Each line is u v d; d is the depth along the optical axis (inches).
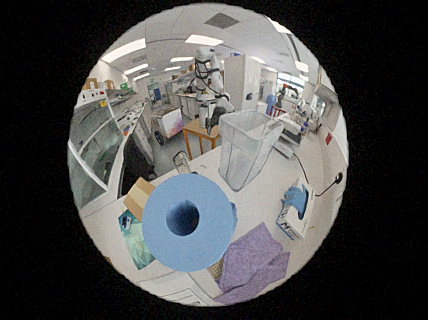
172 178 6.69
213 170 16.67
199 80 20.05
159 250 2.99
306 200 8.30
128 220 8.62
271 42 34.01
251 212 10.63
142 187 10.44
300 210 6.74
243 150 20.14
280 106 81.26
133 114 54.90
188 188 6.05
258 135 24.65
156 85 366.99
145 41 29.34
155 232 3.76
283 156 17.78
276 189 12.41
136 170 24.78
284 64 74.26
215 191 5.81
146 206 4.92
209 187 6.05
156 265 5.28
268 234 7.71
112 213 9.05
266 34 24.91
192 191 5.88
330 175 7.55
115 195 11.99
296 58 35.69
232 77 50.91
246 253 6.27
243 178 14.75
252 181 14.29
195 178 6.64
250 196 12.43
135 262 4.43
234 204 11.23
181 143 84.20
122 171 17.88
